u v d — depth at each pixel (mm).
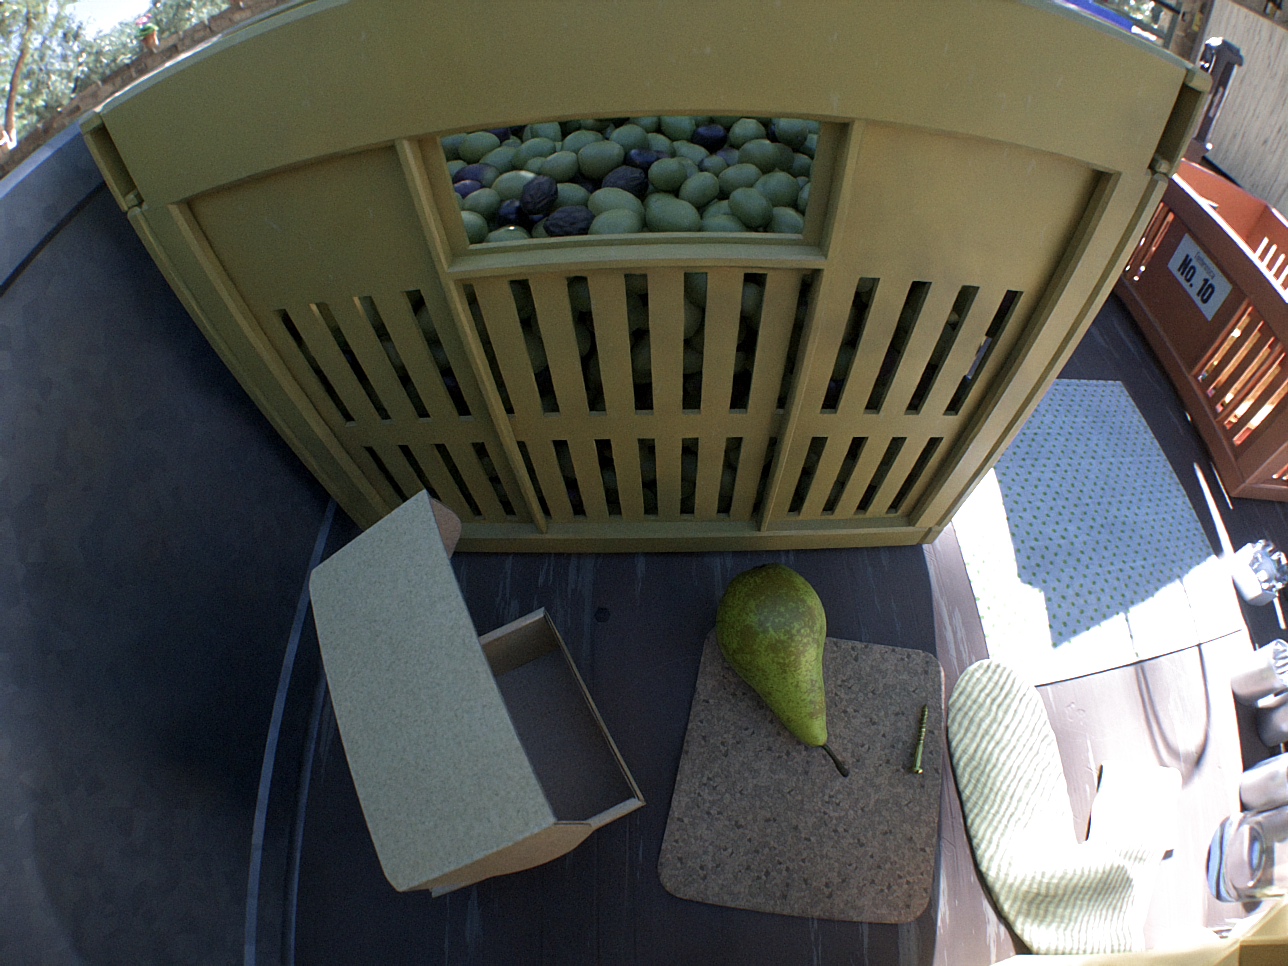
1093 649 281
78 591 134
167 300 180
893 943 204
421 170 136
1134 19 2574
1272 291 260
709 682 288
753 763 262
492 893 227
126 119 97
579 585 326
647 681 292
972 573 318
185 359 195
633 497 290
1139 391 410
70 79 8826
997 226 150
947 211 149
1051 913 190
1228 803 204
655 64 111
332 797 251
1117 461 363
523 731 275
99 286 140
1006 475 359
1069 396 404
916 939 203
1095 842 208
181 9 12595
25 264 101
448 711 127
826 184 145
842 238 161
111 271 145
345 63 103
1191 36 2407
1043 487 352
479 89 114
